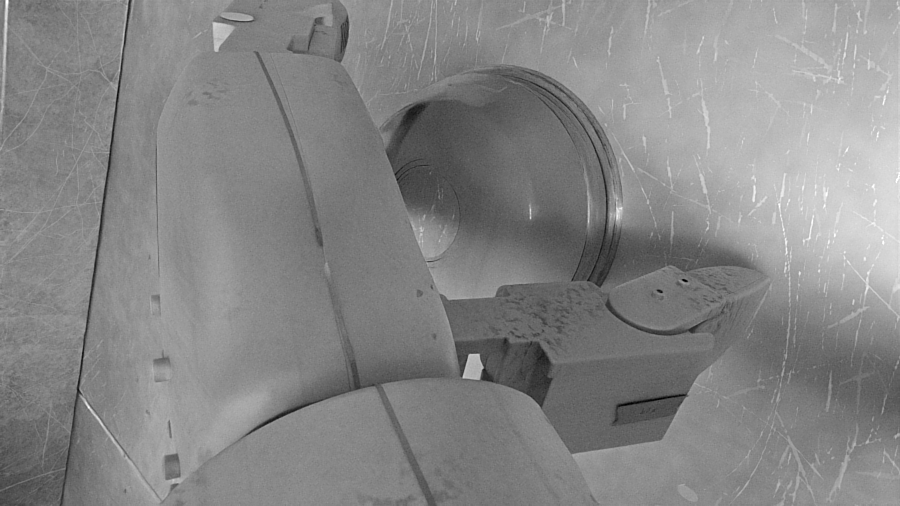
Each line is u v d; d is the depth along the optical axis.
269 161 0.082
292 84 0.099
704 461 0.174
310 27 0.141
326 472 0.052
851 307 0.148
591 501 0.059
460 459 0.054
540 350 0.098
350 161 0.088
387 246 0.082
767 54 0.153
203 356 0.070
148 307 0.367
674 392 0.110
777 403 0.161
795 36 0.149
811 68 0.148
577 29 0.183
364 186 0.086
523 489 0.054
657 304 0.114
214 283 0.072
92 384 0.429
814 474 0.158
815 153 0.149
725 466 0.171
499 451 0.057
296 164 0.083
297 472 0.053
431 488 0.051
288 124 0.089
